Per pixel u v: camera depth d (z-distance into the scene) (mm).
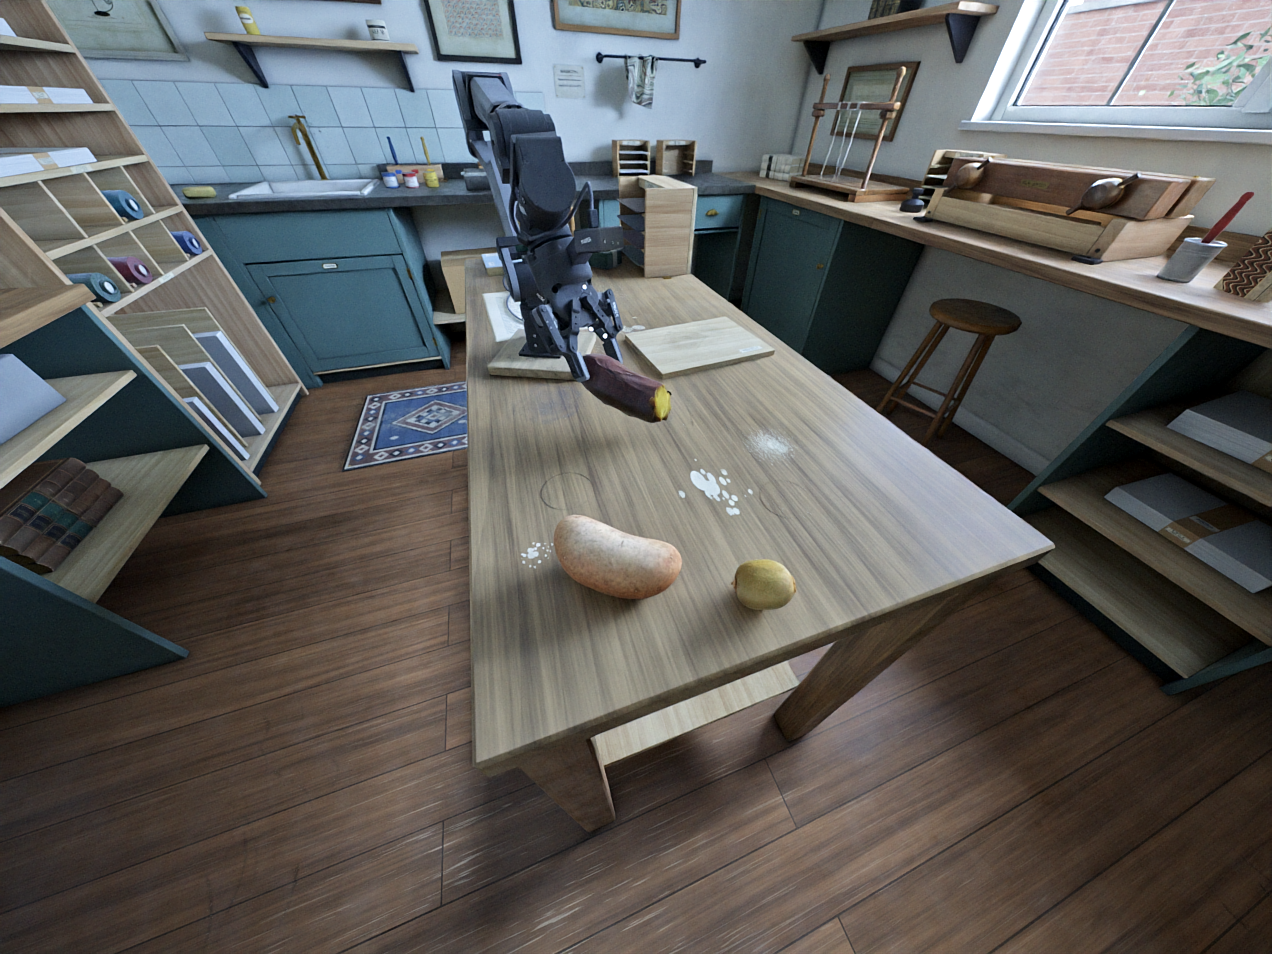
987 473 1792
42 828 874
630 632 359
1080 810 925
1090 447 1218
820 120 2491
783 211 2141
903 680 1131
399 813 902
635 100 2228
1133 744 1024
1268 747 1024
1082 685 1129
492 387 666
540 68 2097
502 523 450
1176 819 916
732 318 904
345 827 883
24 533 969
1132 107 1390
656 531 445
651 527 449
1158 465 1396
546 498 480
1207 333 954
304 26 1767
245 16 1630
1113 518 1208
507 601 379
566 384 677
